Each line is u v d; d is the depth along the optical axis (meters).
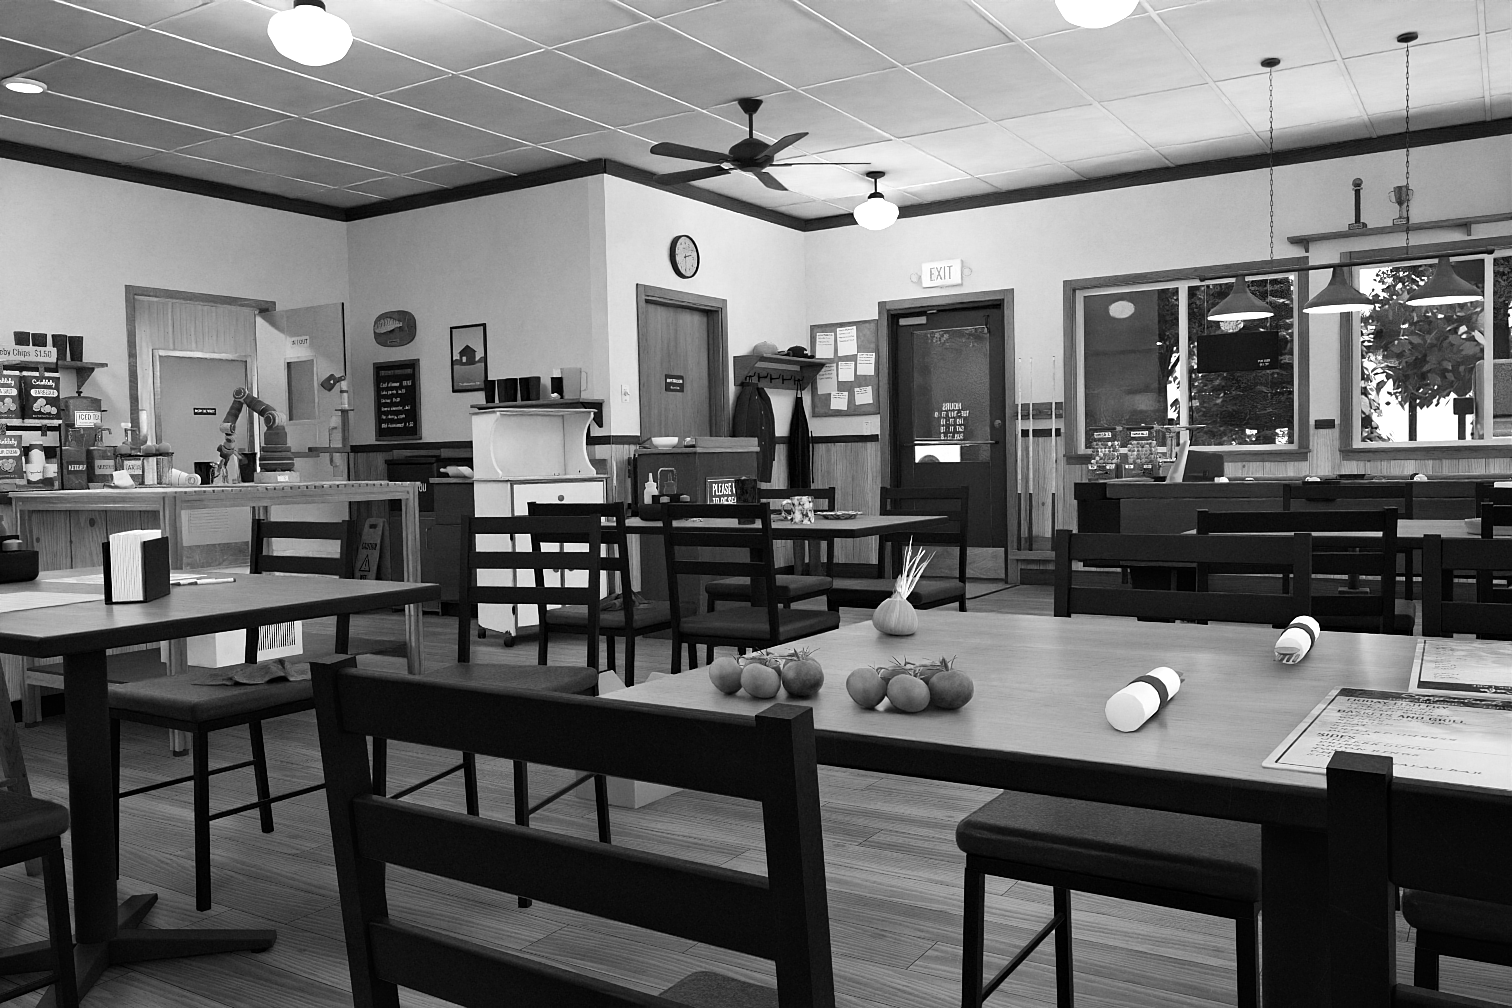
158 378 11.247
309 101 6.257
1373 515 2.482
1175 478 6.242
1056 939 2.019
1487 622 1.676
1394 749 0.895
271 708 2.811
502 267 8.077
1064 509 8.660
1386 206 7.469
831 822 3.201
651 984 2.236
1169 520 5.682
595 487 6.621
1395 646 1.367
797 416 9.477
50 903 1.847
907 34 5.461
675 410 8.386
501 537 6.443
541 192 7.859
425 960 0.809
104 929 2.345
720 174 6.601
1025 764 0.919
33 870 2.912
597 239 7.625
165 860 3.013
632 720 0.672
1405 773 0.829
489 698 0.734
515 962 0.762
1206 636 1.470
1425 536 1.715
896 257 9.282
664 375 8.277
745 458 6.766
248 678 2.868
